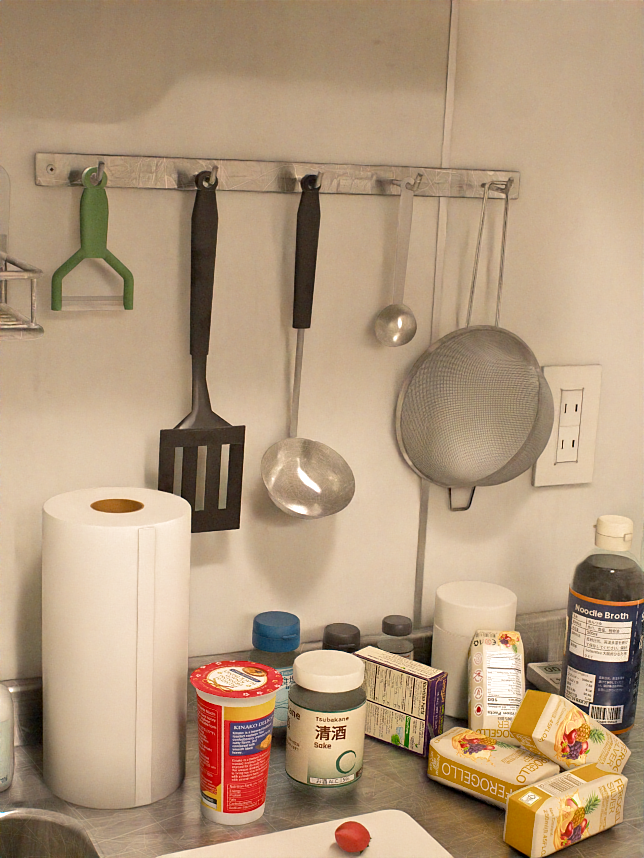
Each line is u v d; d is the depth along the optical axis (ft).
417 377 3.842
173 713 3.318
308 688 3.325
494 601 3.870
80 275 3.430
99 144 3.378
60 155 3.322
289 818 3.272
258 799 3.241
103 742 3.232
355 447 3.891
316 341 3.763
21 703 3.556
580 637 3.718
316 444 3.746
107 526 3.119
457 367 3.787
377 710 3.709
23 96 3.271
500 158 3.893
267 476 3.678
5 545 3.498
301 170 3.611
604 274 4.143
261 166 3.558
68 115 3.329
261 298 3.662
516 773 3.304
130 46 3.358
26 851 3.253
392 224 3.787
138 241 3.477
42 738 3.604
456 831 3.245
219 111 3.496
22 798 3.306
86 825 3.187
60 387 3.471
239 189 3.546
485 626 3.827
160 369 3.579
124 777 3.260
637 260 4.187
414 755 3.648
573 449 4.206
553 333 4.108
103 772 3.249
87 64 3.322
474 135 3.840
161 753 3.304
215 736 3.170
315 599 3.943
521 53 3.848
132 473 3.609
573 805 3.134
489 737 3.473
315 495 3.741
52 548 3.192
